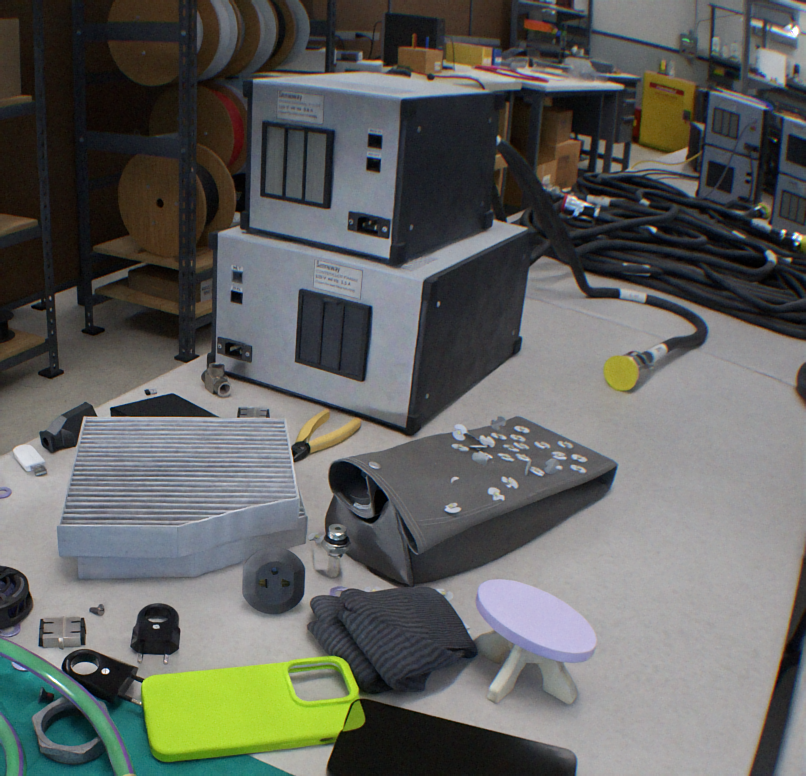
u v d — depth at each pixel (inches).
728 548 32.58
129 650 28.01
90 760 24.28
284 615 29.37
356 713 25.08
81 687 25.09
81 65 107.36
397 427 39.62
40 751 24.59
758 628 28.54
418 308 36.29
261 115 37.02
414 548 29.36
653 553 32.25
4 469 37.09
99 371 117.99
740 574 31.16
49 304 111.41
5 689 26.56
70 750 23.86
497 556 31.71
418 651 25.63
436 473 30.83
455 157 37.30
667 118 321.01
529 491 31.59
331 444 38.43
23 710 25.86
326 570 31.35
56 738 24.99
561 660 24.60
